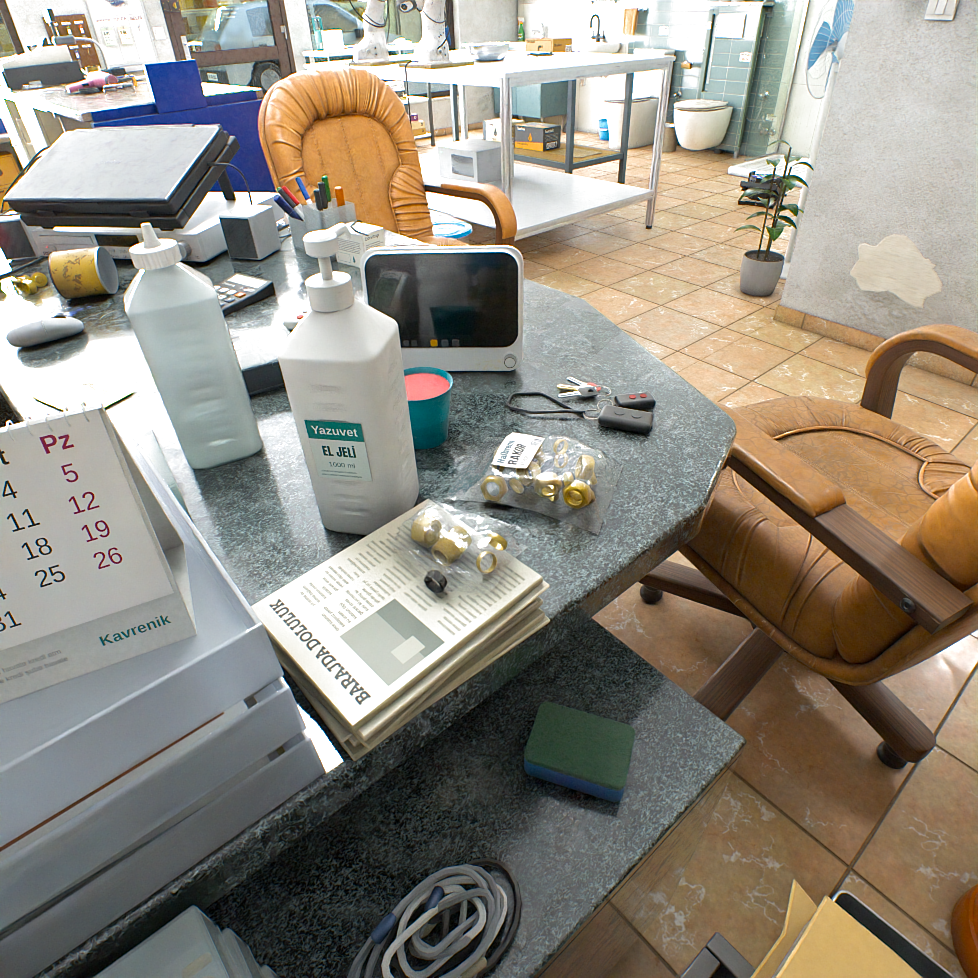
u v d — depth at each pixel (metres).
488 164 3.816
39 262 1.312
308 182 1.974
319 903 0.498
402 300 0.787
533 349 0.884
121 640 0.337
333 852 0.530
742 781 1.106
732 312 2.742
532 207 3.371
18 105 3.189
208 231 1.221
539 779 0.576
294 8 5.296
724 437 0.695
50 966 0.319
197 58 5.017
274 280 1.149
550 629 0.507
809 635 0.904
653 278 3.098
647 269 3.203
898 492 1.042
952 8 1.766
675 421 0.724
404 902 0.460
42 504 0.300
